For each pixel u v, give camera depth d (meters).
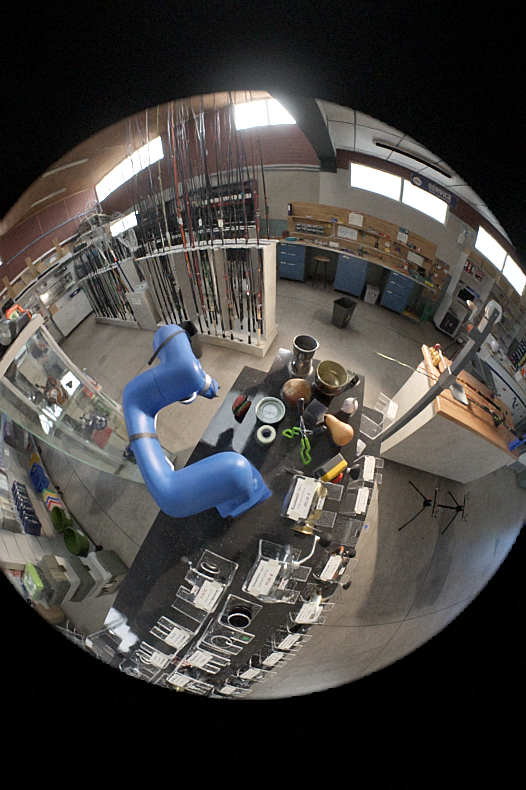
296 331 2.386
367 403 1.715
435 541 0.750
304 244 2.537
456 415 0.612
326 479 0.433
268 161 1.530
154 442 0.290
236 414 0.794
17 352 0.257
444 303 2.071
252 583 0.215
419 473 1.214
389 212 1.518
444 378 0.468
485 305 1.195
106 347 2.645
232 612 0.253
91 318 3.652
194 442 1.625
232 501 0.407
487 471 0.597
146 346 2.473
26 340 0.283
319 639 0.463
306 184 1.804
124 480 1.415
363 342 2.233
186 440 1.639
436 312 2.426
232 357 2.176
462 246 0.914
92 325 3.352
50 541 0.579
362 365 2.002
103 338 2.851
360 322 2.502
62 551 0.611
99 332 3.038
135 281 2.300
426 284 1.868
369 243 2.295
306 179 1.702
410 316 2.543
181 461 1.528
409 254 1.950
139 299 2.180
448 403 0.662
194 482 0.248
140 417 0.285
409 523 0.974
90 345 2.808
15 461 0.898
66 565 0.417
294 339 0.624
